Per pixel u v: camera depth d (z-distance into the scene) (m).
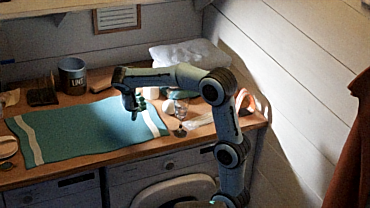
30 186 2.115
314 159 2.266
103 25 2.535
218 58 2.516
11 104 2.351
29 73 2.509
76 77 2.398
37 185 2.128
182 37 2.805
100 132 2.279
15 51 2.411
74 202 2.285
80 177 2.210
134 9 2.563
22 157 2.113
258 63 2.441
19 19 2.333
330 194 1.982
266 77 2.415
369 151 1.810
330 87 2.043
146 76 1.947
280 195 2.599
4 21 2.306
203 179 2.513
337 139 2.091
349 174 1.904
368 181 1.905
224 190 2.086
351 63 1.903
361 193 1.913
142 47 2.723
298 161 2.378
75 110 2.372
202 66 2.468
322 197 2.292
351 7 1.828
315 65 2.086
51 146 2.175
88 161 2.140
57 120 2.305
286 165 2.474
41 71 2.532
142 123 2.360
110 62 2.685
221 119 1.895
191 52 2.520
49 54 2.500
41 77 2.543
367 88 1.704
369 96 1.704
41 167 2.083
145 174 2.357
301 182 2.403
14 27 2.343
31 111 2.338
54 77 2.556
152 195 2.404
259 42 2.388
